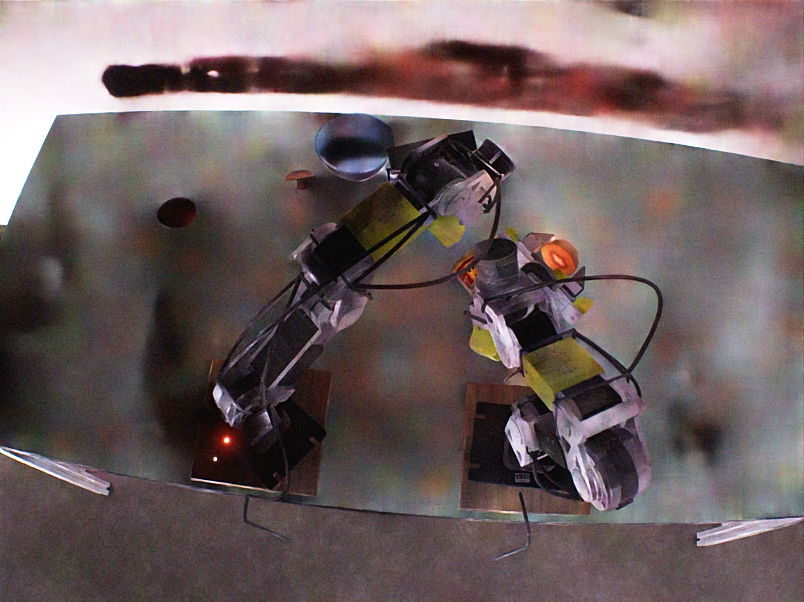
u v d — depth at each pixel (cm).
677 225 114.9
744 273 110.1
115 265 112.1
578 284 89.2
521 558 156.0
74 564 153.3
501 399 99.2
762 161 122.6
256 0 113.0
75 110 145.9
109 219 116.8
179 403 100.2
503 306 76.3
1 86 136.9
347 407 100.0
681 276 109.9
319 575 154.6
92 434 97.5
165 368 103.0
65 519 159.2
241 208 117.2
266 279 110.4
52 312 107.8
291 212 116.6
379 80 131.2
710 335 104.6
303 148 123.4
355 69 128.8
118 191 119.9
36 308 108.2
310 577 154.3
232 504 163.0
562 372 68.0
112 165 123.0
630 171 120.6
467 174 81.0
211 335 105.7
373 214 74.4
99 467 95.0
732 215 116.0
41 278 111.1
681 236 113.8
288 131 125.5
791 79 110.3
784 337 104.0
